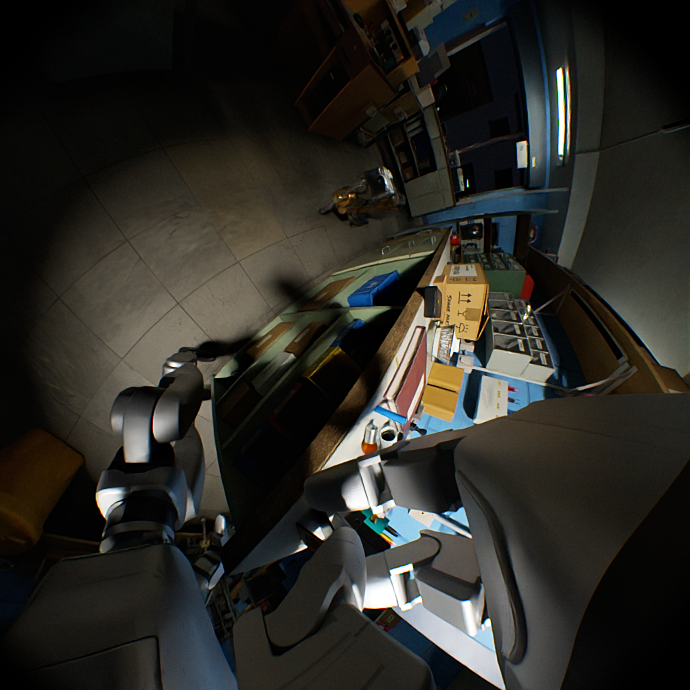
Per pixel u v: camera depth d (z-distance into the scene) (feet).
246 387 1.449
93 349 0.839
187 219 1.315
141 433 0.359
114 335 1.049
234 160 1.289
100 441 0.905
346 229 3.655
